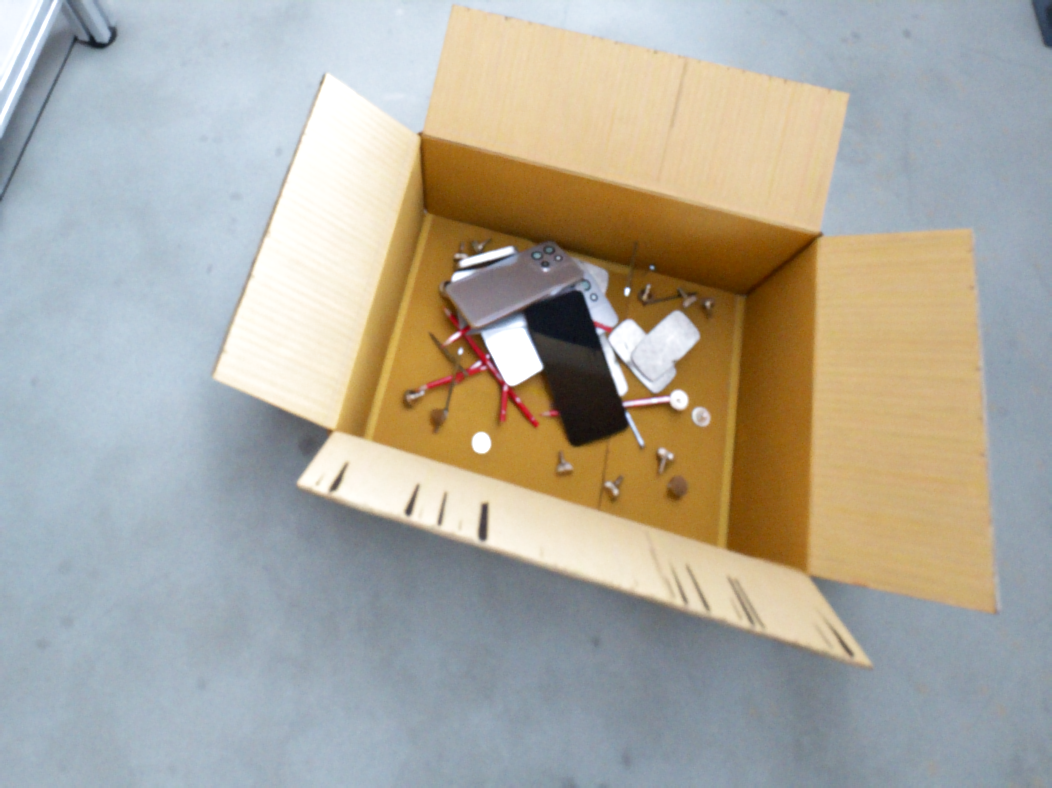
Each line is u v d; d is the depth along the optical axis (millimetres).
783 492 824
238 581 945
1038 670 906
